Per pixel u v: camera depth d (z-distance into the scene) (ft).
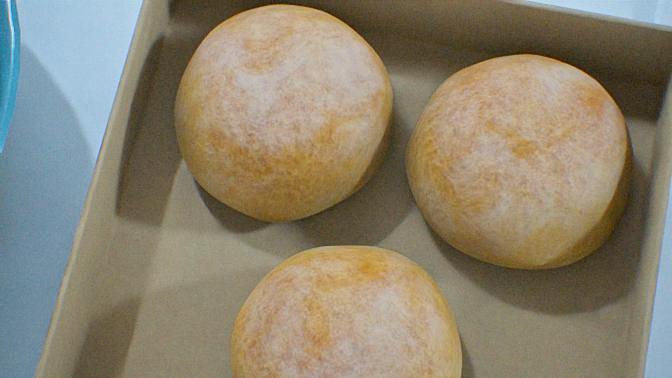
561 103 2.123
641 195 2.259
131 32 2.368
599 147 2.121
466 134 2.117
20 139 2.299
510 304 2.195
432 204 2.161
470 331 2.179
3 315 2.197
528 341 2.175
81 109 2.318
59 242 2.239
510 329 2.181
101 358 2.161
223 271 2.210
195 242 2.226
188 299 2.194
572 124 2.114
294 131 2.113
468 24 2.276
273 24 2.177
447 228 2.156
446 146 2.128
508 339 2.175
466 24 2.278
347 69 2.153
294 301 2.017
